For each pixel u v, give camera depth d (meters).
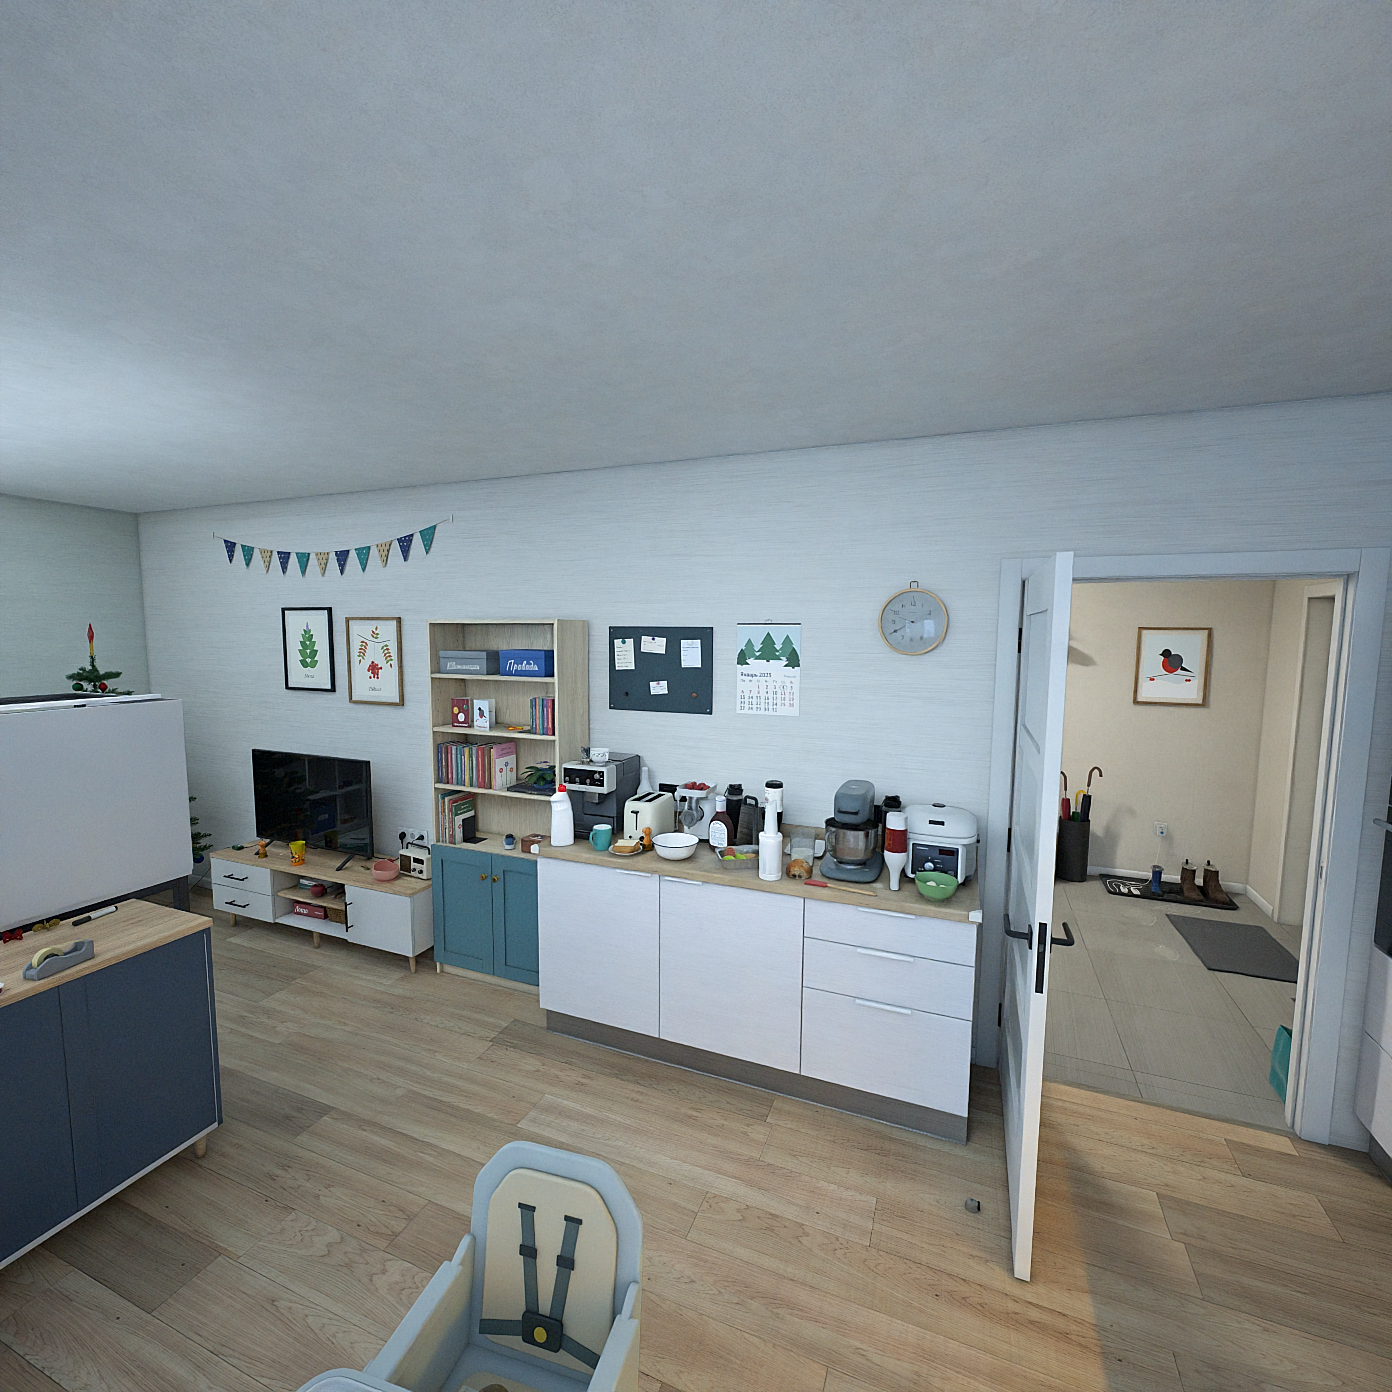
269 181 1.211
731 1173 2.298
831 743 3.015
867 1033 2.477
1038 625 2.265
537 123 1.068
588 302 1.649
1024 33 0.902
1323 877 2.396
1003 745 2.738
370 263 1.480
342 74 0.976
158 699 2.658
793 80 0.982
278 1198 2.185
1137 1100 2.668
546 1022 3.176
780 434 2.740
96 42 0.926
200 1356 1.709
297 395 2.321
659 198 1.251
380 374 2.125
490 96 1.015
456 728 3.464
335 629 4.109
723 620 3.158
